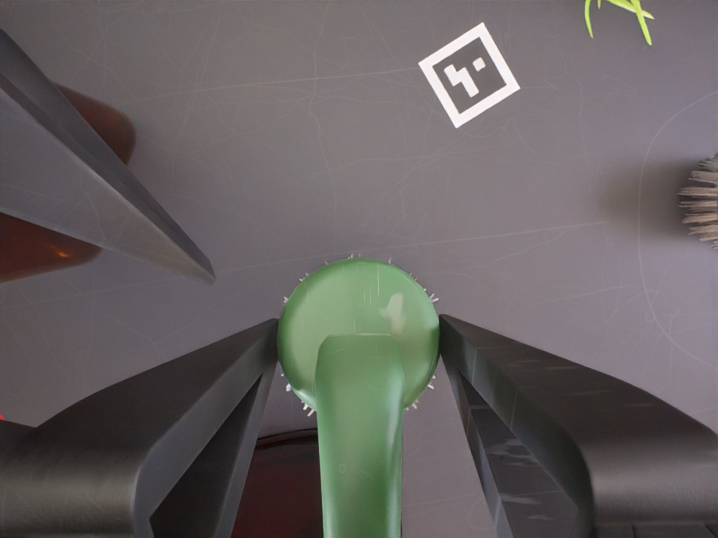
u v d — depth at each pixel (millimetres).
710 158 296
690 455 69
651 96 300
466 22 295
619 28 296
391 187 305
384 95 299
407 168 304
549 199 306
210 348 115
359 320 131
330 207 306
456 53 297
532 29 296
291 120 301
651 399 83
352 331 131
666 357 317
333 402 124
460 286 311
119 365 315
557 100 300
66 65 297
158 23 294
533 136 302
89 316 312
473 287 312
